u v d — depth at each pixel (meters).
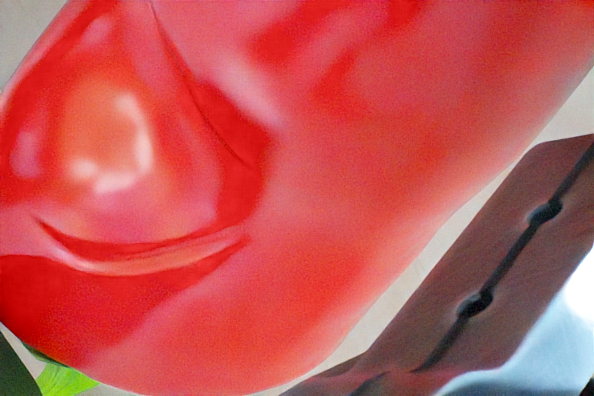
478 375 0.082
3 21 0.448
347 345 0.398
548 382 0.086
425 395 0.081
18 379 0.181
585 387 0.091
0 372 0.177
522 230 0.097
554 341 0.087
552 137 0.338
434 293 0.096
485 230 0.100
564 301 0.088
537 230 0.096
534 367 0.086
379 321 0.388
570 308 0.088
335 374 0.109
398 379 0.085
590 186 0.097
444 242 0.367
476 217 0.102
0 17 0.449
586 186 0.098
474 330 0.089
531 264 0.093
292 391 0.089
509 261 0.094
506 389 0.084
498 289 0.092
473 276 0.095
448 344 0.090
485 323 0.089
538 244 0.094
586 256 0.090
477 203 0.357
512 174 0.105
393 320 0.096
